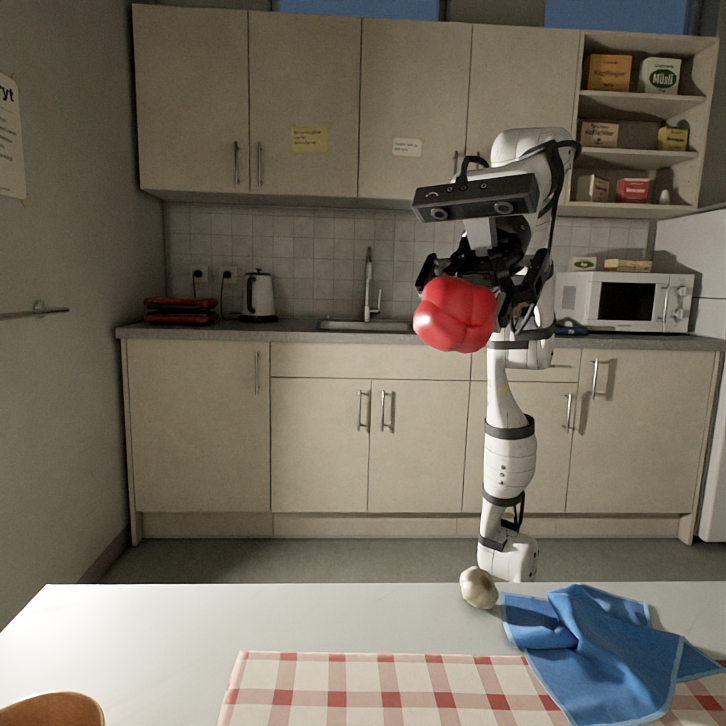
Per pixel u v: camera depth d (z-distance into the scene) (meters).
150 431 1.928
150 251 2.189
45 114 1.398
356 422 1.965
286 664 0.484
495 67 2.004
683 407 2.027
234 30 1.932
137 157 2.031
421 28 1.965
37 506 1.397
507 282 0.484
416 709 0.437
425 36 1.971
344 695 0.450
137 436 1.928
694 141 2.141
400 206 2.279
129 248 1.971
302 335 1.856
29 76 1.324
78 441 1.611
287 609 0.568
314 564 1.912
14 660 0.483
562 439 2.023
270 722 0.420
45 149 1.401
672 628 0.555
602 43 2.073
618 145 2.372
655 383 2.003
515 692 0.459
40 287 1.391
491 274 0.507
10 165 1.251
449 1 2.294
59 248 1.481
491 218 0.505
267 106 1.984
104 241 1.761
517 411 0.860
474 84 2.011
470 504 2.050
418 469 2.012
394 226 2.405
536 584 0.629
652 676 0.478
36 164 1.361
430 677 0.473
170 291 2.409
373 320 2.447
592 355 1.969
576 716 0.432
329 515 2.095
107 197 1.777
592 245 2.470
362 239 2.407
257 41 1.942
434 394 1.962
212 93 1.965
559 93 2.034
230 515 2.072
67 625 0.532
